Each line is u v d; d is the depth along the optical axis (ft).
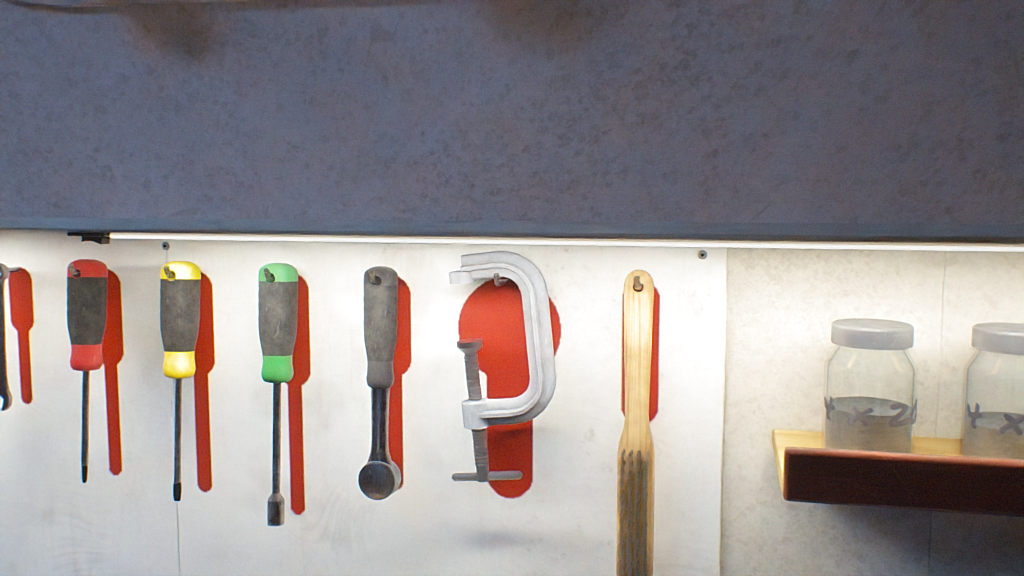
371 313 2.638
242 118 1.828
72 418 3.033
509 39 1.657
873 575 2.597
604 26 1.619
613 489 2.679
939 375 2.504
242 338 2.873
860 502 2.134
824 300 2.544
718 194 1.780
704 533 2.637
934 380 2.507
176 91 1.813
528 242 2.270
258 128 1.836
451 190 1.858
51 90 1.851
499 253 2.571
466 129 1.774
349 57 1.720
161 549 3.016
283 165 1.879
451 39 1.672
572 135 1.750
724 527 2.670
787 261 2.553
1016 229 1.732
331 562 2.893
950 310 2.479
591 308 2.635
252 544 2.944
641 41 1.626
